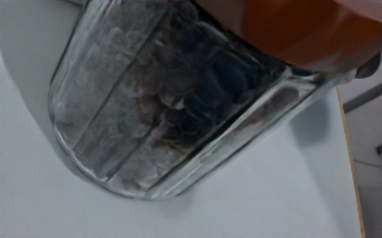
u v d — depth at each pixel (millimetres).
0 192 189
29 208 193
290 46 117
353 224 283
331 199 283
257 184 260
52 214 197
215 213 238
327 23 109
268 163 272
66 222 198
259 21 112
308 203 272
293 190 271
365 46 120
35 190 198
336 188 290
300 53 119
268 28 113
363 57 128
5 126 204
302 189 275
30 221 190
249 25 114
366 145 1562
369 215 1406
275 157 276
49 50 235
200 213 234
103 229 205
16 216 188
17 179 196
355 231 281
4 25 228
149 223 218
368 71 292
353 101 1241
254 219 248
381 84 1179
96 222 205
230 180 252
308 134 300
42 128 213
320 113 317
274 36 115
